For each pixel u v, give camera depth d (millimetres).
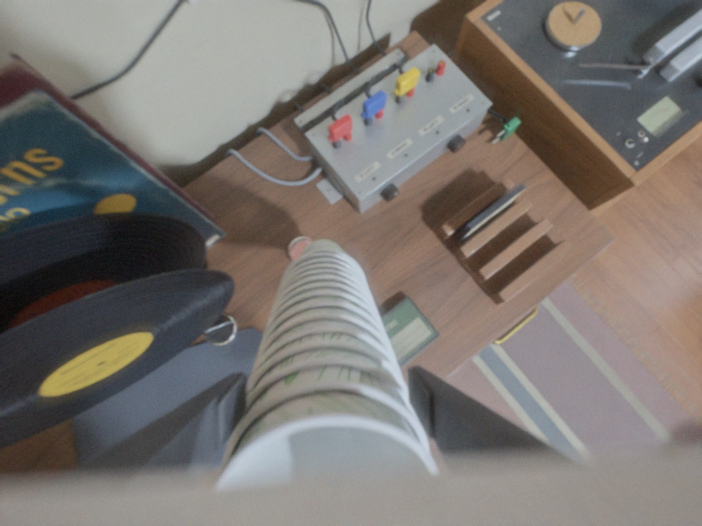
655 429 1125
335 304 206
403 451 161
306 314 199
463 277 531
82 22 362
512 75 564
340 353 158
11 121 226
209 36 459
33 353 272
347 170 502
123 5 372
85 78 406
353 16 589
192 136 578
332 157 506
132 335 360
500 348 1183
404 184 562
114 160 299
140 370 466
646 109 530
